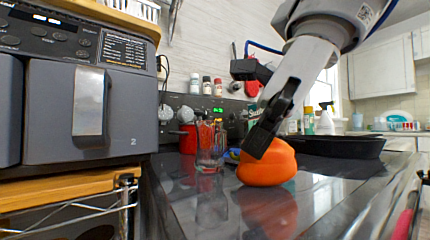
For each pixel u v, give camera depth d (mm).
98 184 215
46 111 204
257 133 175
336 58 176
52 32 226
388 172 246
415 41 1603
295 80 165
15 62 197
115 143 242
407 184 209
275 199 166
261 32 1077
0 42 189
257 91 961
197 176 247
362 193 172
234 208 149
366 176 236
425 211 1442
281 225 122
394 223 134
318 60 154
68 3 242
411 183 223
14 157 197
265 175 183
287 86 153
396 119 1722
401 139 1526
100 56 249
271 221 128
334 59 179
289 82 160
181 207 152
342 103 1949
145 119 271
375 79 1871
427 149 1390
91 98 180
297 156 396
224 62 873
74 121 169
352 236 107
